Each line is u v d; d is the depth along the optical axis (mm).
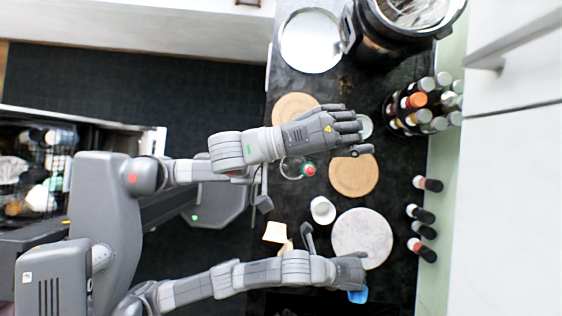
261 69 1815
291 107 893
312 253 581
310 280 506
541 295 188
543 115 200
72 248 447
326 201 804
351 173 886
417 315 870
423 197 893
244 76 1814
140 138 1307
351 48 783
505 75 239
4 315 1074
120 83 1813
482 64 240
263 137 385
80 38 1664
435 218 769
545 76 200
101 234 610
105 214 611
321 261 547
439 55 889
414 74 901
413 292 884
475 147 269
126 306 652
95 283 606
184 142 1800
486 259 241
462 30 777
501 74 243
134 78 1814
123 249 616
